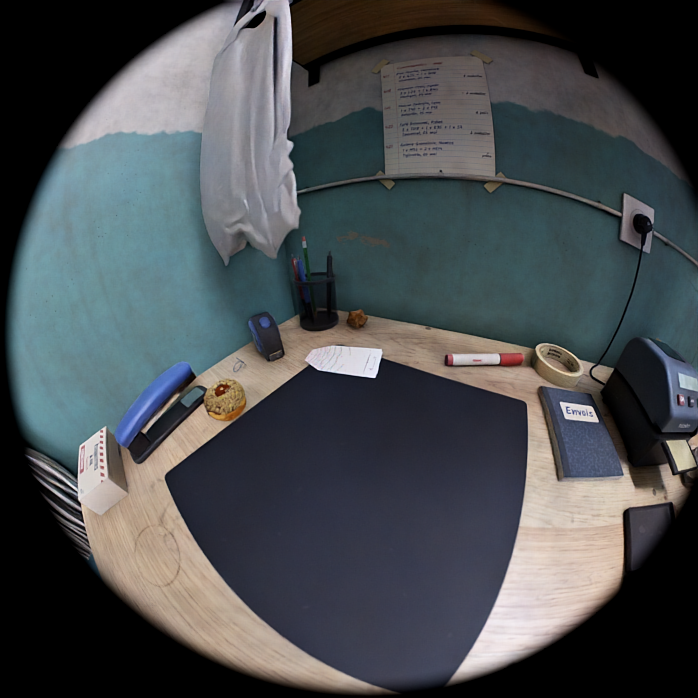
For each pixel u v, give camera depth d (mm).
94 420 124
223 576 57
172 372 181
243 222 167
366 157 296
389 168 291
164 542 60
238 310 400
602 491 76
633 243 129
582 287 225
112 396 163
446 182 266
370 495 134
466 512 111
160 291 236
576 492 92
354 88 220
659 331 135
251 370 284
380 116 242
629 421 102
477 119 183
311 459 163
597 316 224
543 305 277
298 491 134
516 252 266
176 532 74
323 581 71
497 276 300
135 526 56
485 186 239
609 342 221
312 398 232
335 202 367
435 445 172
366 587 68
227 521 99
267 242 167
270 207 145
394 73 178
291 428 193
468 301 344
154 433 151
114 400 166
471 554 80
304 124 296
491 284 311
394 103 218
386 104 223
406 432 188
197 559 62
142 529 58
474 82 141
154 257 211
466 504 117
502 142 189
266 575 68
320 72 209
